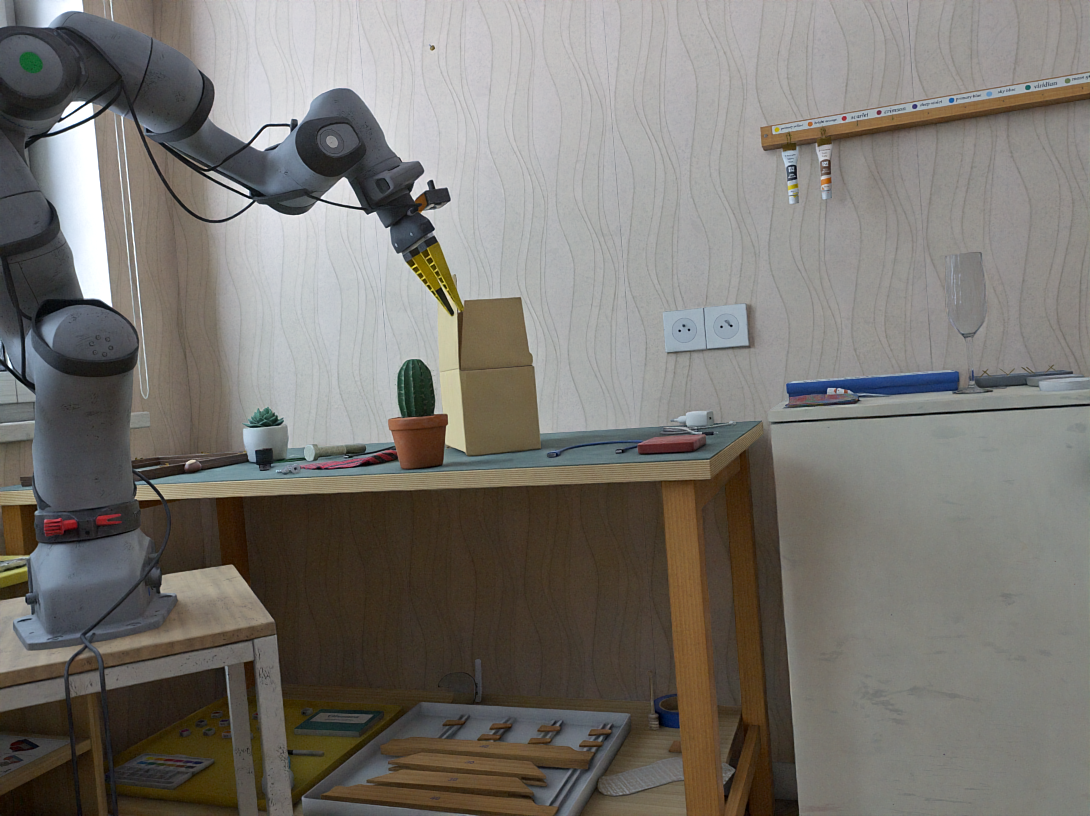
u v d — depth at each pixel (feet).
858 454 4.312
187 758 5.537
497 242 6.292
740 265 5.731
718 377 5.820
